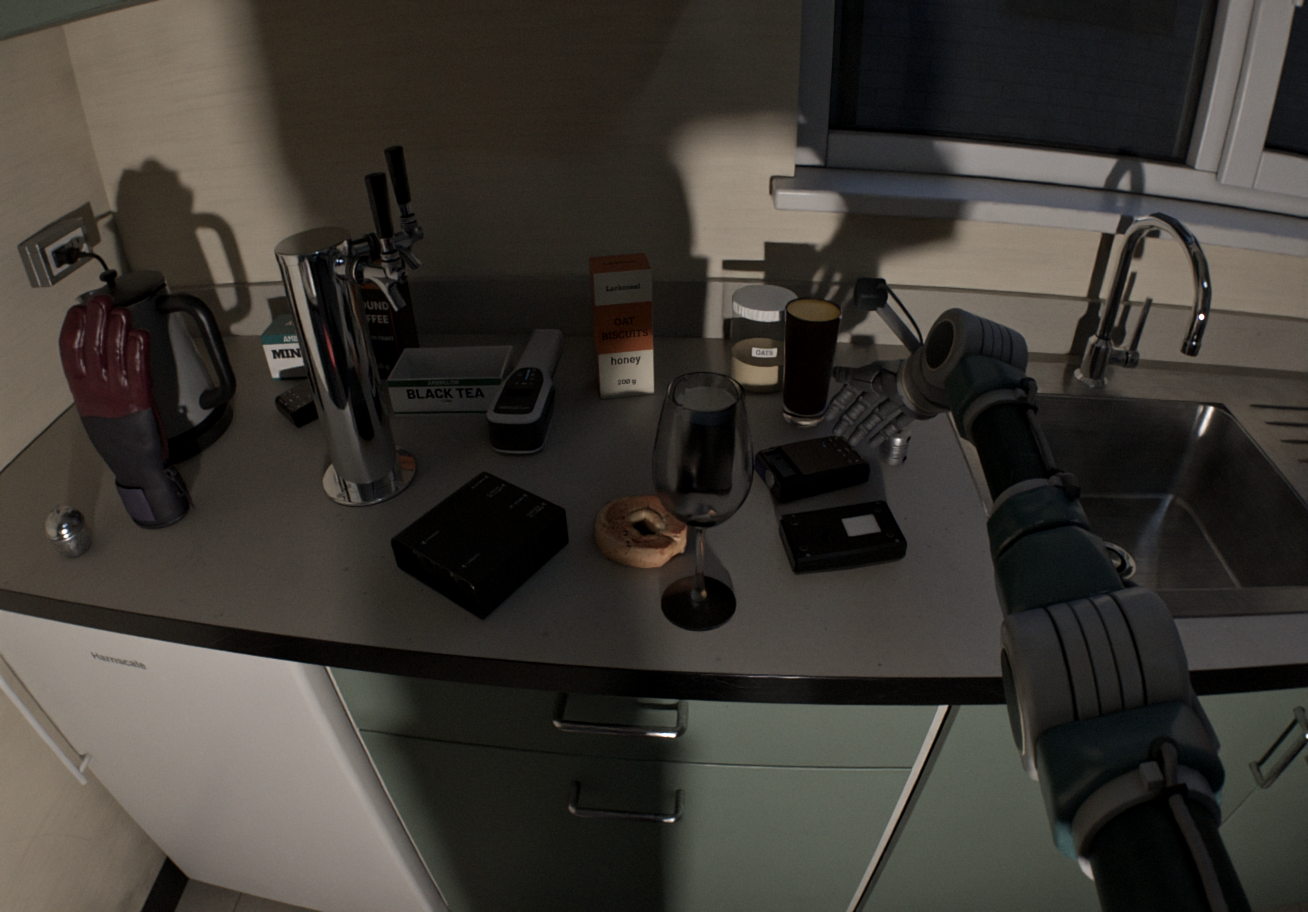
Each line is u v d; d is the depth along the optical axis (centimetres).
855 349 109.9
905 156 101.7
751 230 105.2
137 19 93.0
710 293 109.5
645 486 85.5
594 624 69.2
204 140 103.7
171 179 107.7
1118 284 91.9
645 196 104.0
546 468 88.7
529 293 112.3
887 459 86.9
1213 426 95.8
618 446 91.8
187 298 84.5
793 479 81.1
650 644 67.1
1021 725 36.8
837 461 83.4
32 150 92.2
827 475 82.1
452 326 116.7
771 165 99.6
